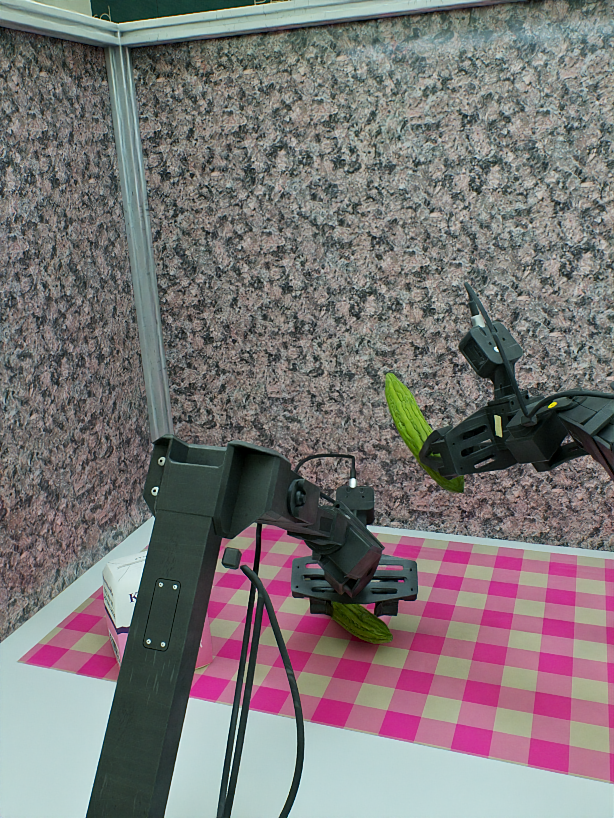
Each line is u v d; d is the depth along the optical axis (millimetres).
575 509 1161
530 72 999
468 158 1057
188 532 480
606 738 795
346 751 798
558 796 728
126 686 462
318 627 1013
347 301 1181
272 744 814
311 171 1137
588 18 959
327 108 1101
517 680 890
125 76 1163
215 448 519
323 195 1142
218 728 841
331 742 812
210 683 914
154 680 457
